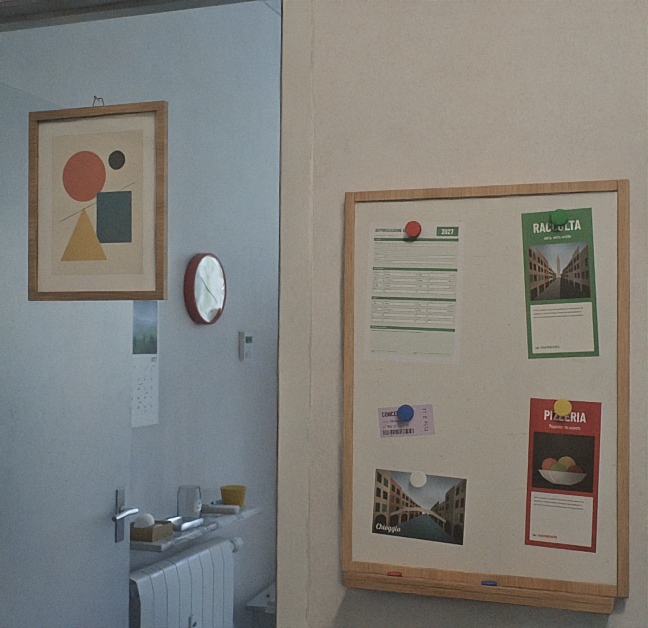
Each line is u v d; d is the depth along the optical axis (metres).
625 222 1.333
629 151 1.349
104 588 2.660
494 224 1.400
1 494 2.231
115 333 2.714
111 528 2.695
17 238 2.287
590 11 1.373
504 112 1.411
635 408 1.337
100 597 2.640
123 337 2.756
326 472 1.492
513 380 1.384
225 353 3.674
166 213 1.598
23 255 2.310
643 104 1.344
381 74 1.478
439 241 1.427
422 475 1.417
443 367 1.420
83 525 2.559
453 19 1.441
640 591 1.329
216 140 3.602
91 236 1.647
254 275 3.925
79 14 1.729
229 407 3.706
